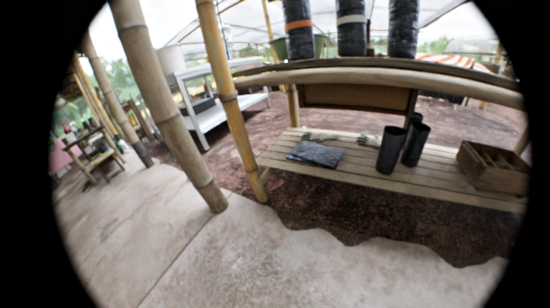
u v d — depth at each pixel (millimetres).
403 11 235
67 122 10308
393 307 320
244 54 9199
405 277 382
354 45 322
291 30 336
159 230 661
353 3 257
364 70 298
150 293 393
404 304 316
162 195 901
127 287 391
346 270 456
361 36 307
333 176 583
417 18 235
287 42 368
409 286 355
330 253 518
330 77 339
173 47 923
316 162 650
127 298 353
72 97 3219
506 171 278
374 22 4070
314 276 458
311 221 653
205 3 274
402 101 392
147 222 708
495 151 393
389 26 288
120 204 856
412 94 358
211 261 530
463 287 278
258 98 1907
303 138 831
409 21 242
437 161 548
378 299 353
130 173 1253
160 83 378
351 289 400
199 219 715
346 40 322
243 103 1748
